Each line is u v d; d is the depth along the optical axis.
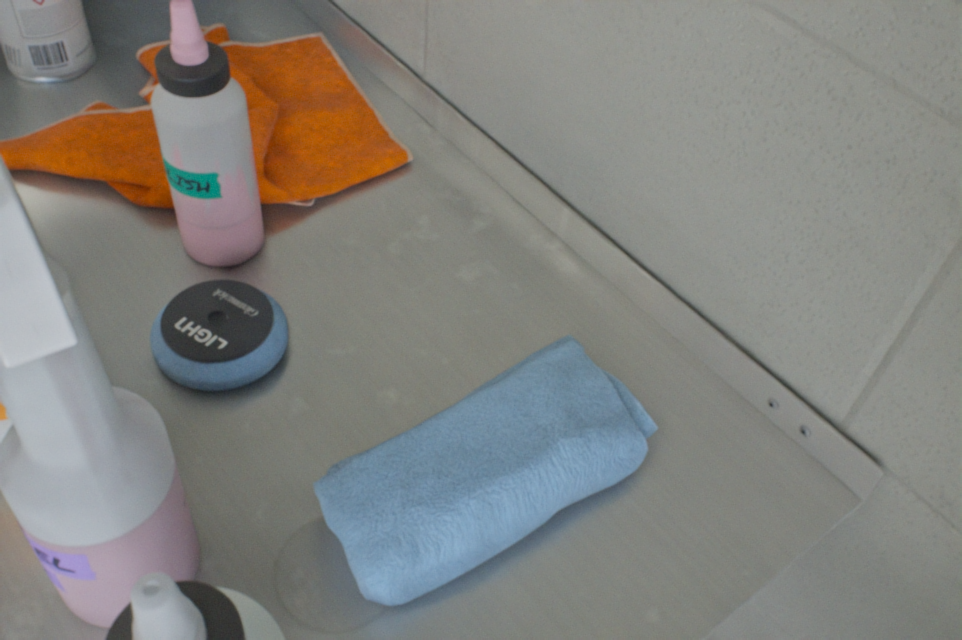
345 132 0.730
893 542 0.561
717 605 0.505
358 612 0.486
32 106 0.728
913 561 0.555
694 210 0.570
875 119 0.448
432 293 0.635
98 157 0.669
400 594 0.476
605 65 0.576
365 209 0.684
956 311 0.459
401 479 0.488
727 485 0.554
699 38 0.510
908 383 0.501
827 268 0.510
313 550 0.506
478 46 0.671
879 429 0.531
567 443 0.507
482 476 0.495
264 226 0.664
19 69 0.741
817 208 0.497
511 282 0.648
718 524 0.537
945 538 0.528
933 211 0.445
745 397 0.596
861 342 0.514
